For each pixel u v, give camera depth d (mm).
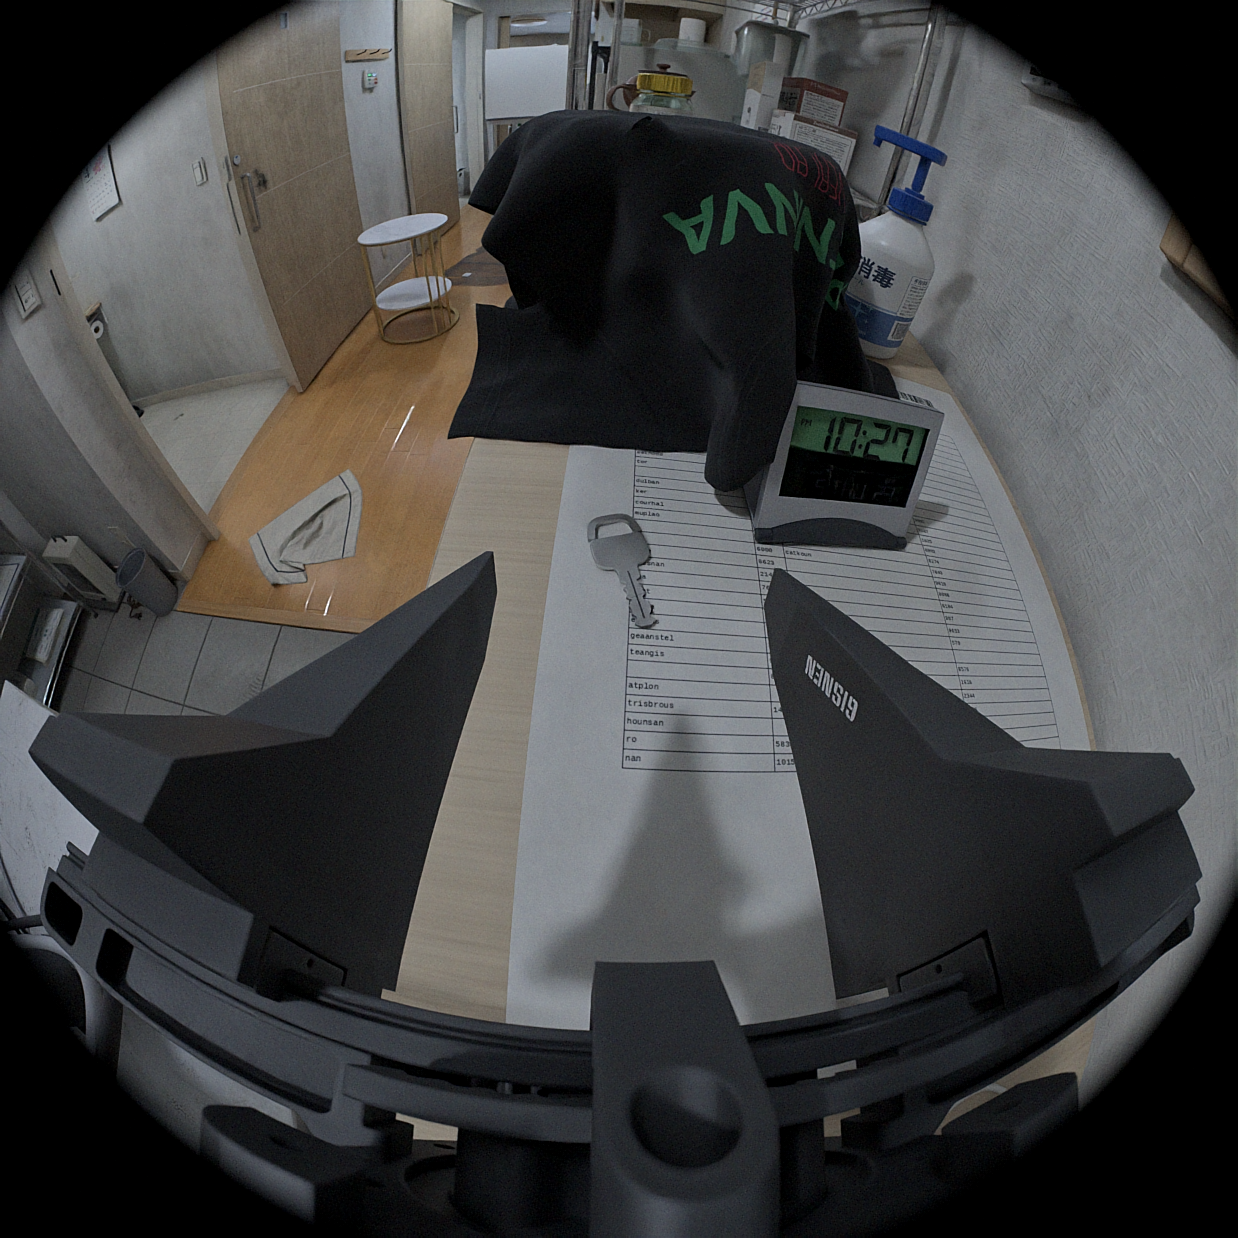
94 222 669
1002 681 189
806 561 214
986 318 271
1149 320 112
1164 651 136
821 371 249
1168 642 134
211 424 1618
